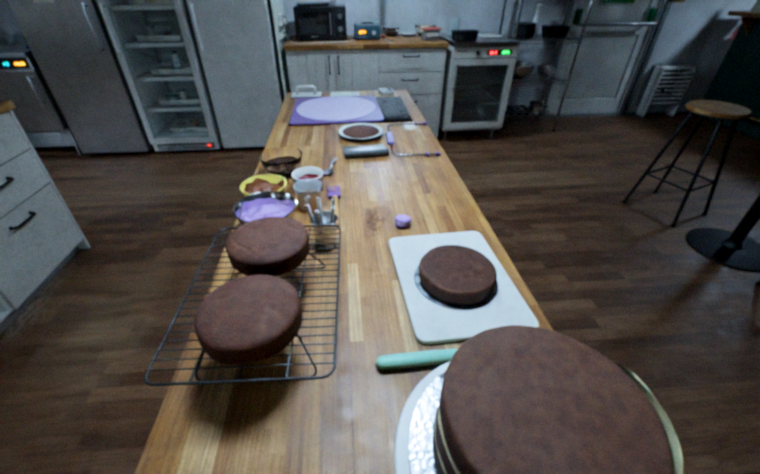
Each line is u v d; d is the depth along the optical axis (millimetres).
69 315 1893
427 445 406
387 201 1001
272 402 534
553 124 4212
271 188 1015
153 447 484
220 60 3134
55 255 2075
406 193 1036
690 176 3130
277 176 1026
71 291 2036
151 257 2276
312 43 3251
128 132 3407
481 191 2936
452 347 610
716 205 2742
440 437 356
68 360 1672
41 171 2009
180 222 2595
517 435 317
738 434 1389
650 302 1944
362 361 589
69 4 2810
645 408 335
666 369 1617
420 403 445
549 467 296
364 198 1015
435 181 1095
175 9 2881
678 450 308
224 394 545
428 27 3371
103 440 1384
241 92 3298
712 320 1842
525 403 341
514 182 3059
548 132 4003
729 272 2133
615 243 2366
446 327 632
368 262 791
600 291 2013
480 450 307
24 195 1895
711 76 4335
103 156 3543
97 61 3048
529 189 2959
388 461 469
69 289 2049
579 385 355
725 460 1315
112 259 2262
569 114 4445
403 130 1449
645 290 2017
